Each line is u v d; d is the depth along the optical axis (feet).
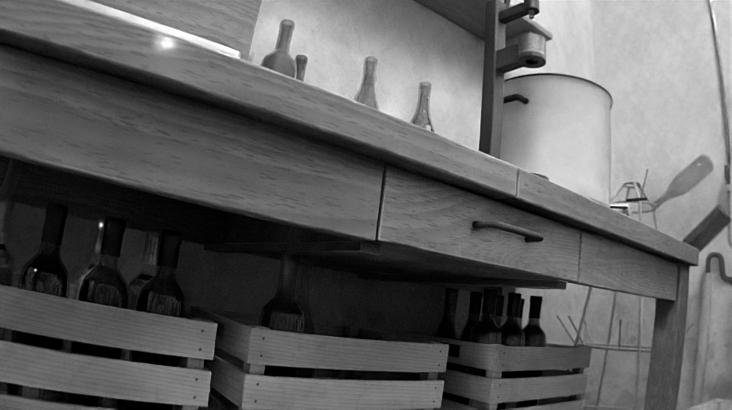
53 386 1.733
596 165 4.034
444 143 2.079
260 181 1.716
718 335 5.074
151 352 1.990
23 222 3.083
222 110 1.660
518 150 4.186
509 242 2.410
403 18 5.235
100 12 1.352
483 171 2.199
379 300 4.730
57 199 3.074
